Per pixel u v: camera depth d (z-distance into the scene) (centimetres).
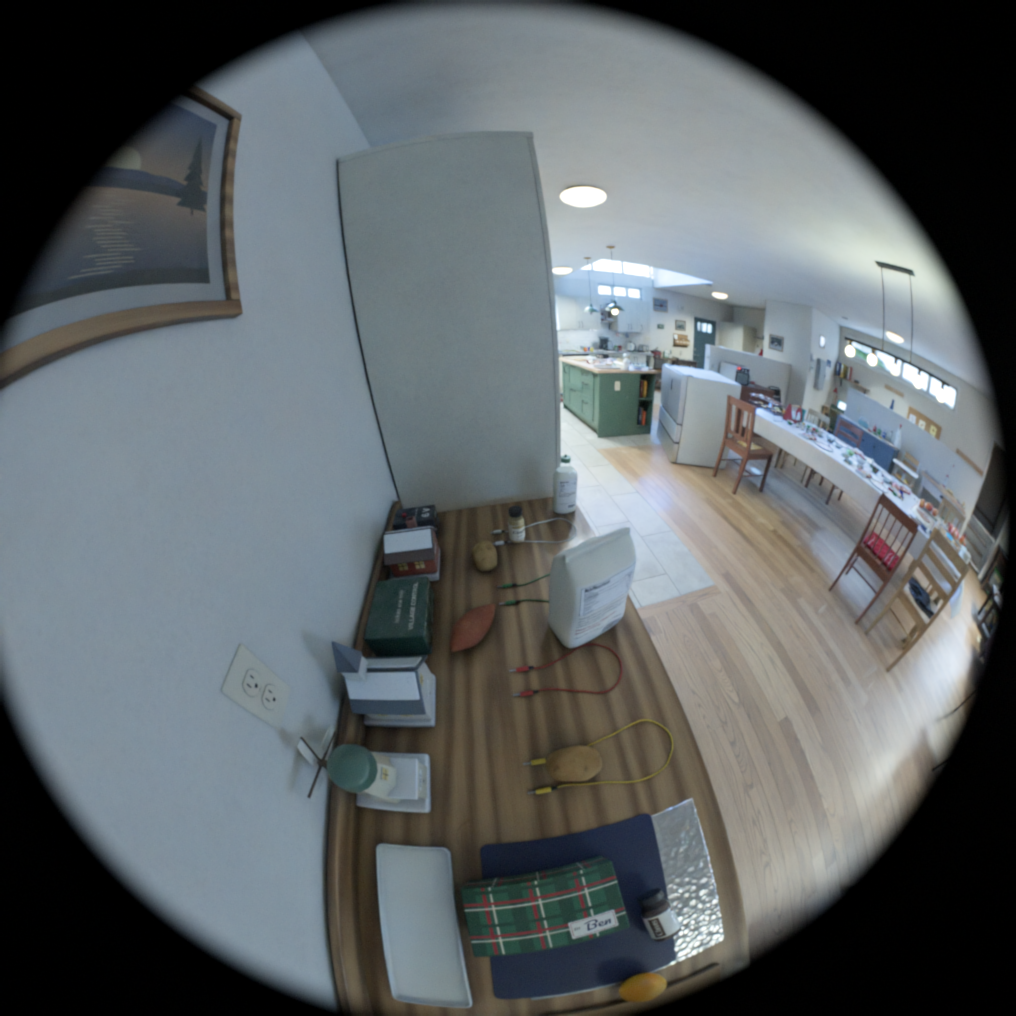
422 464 100.7
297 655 36.1
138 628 12.1
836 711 57.7
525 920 12.0
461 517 100.3
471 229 59.5
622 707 43.9
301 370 45.8
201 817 8.1
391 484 101.9
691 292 473.0
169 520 18.2
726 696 98.4
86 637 6.1
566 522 91.8
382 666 42.0
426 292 69.7
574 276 500.6
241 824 11.9
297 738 29.0
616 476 284.1
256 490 33.5
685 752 33.2
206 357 22.0
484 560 75.6
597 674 50.6
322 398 54.8
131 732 6.8
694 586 159.9
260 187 18.6
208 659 19.7
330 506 56.0
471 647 59.7
